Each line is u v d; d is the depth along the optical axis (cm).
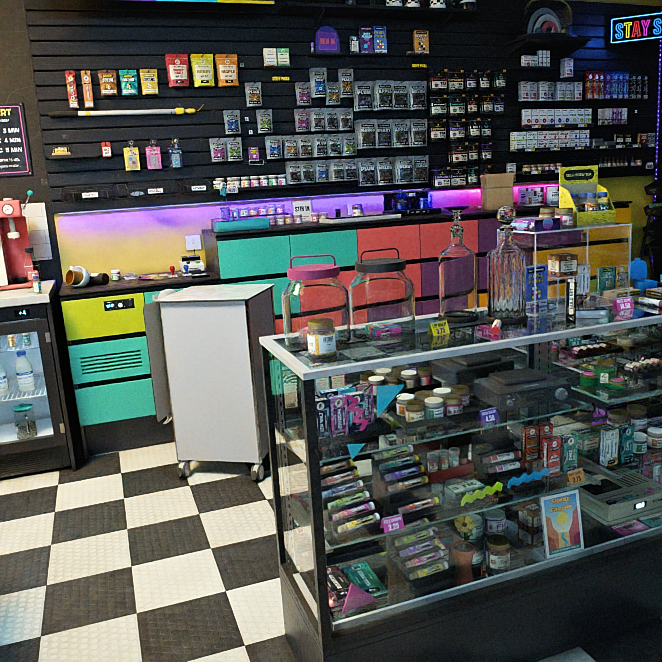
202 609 213.6
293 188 398.8
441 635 167.4
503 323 173.7
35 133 347.5
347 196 414.0
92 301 327.2
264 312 314.1
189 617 209.9
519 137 436.7
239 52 373.4
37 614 215.1
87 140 355.1
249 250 349.6
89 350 331.1
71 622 210.2
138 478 316.9
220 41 370.3
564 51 445.1
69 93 344.3
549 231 177.1
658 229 476.6
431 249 386.4
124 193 366.8
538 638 179.5
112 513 282.9
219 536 259.0
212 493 296.7
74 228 363.1
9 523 278.6
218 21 366.3
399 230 377.1
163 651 194.5
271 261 354.8
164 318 298.6
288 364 151.1
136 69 358.1
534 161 455.3
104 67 351.0
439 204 437.0
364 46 392.4
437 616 165.7
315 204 407.9
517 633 176.4
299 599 172.8
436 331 166.8
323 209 410.2
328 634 155.4
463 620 168.9
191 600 218.8
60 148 346.2
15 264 342.5
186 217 382.8
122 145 361.6
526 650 178.8
